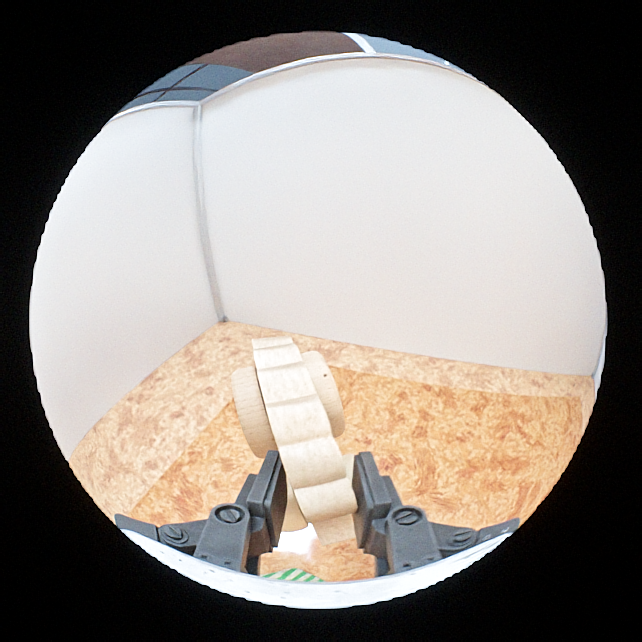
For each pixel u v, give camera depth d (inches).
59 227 9.21
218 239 29.72
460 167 15.52
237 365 26.30
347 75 13.99
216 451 16.26
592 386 11.44
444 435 16.19
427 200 18.45
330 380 5.26
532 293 17.15
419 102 13.46
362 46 30.31
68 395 12.53
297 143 20.14
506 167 13.08
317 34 19.06
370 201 20.65
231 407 20.68
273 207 24.70
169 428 17.86
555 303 15.87
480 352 22.52
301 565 8.17
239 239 28.40
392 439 16.80
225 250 30.08
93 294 16.42
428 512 10.68
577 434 8.03
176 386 23.04
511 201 14.57
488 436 14.85
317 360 5.64
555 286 15.24
